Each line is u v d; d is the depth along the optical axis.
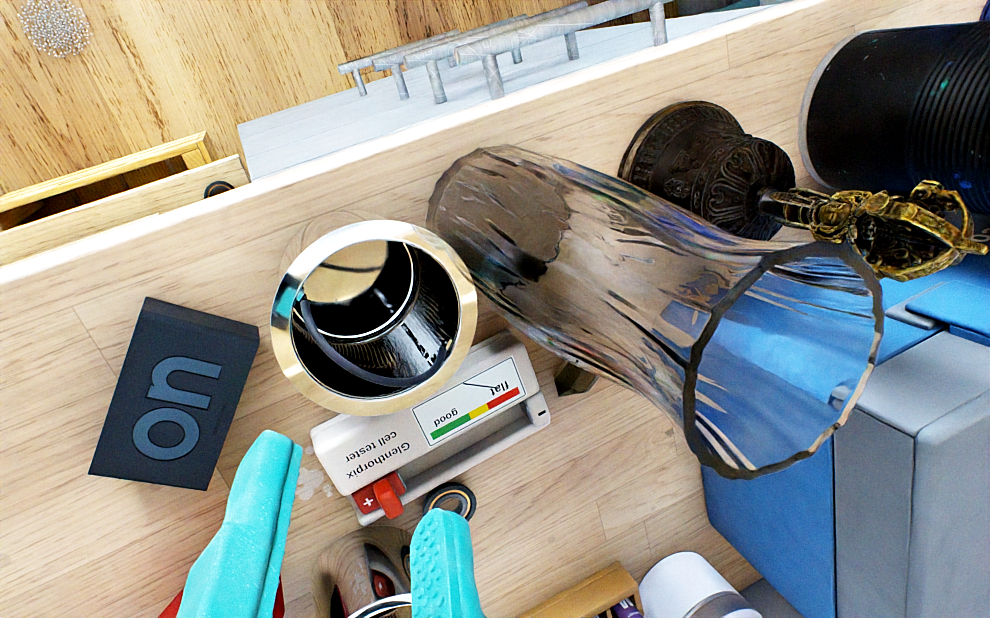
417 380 0.251
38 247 0.627
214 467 0.300
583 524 0.442
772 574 0.422
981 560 0.306
